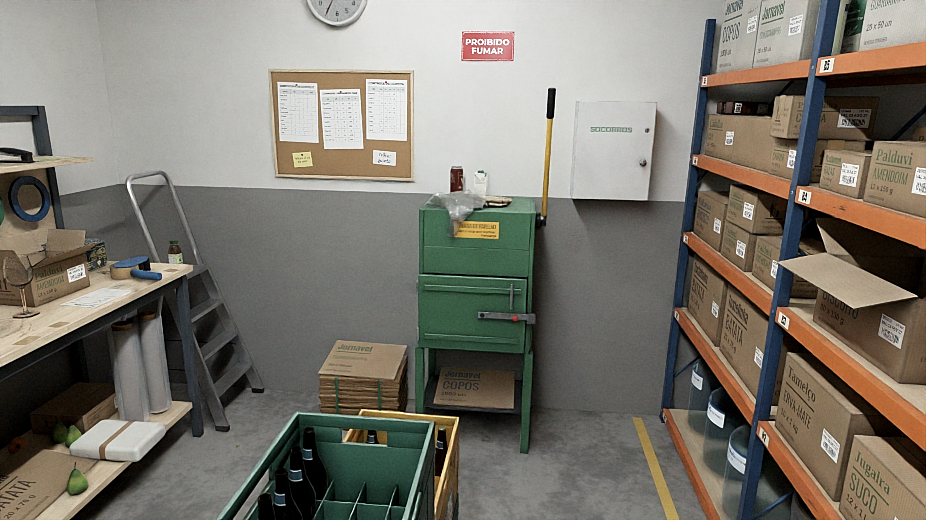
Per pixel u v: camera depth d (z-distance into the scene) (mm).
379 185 3073
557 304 3136
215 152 3122
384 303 3241
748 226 2188
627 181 2786
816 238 2714
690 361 3138
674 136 2853
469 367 3285
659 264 3022
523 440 2845
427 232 2628
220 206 3198
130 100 3099
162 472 2675
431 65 2890
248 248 3244
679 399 3200
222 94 3038
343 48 2914
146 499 2493
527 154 2951
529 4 2771
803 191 1688
